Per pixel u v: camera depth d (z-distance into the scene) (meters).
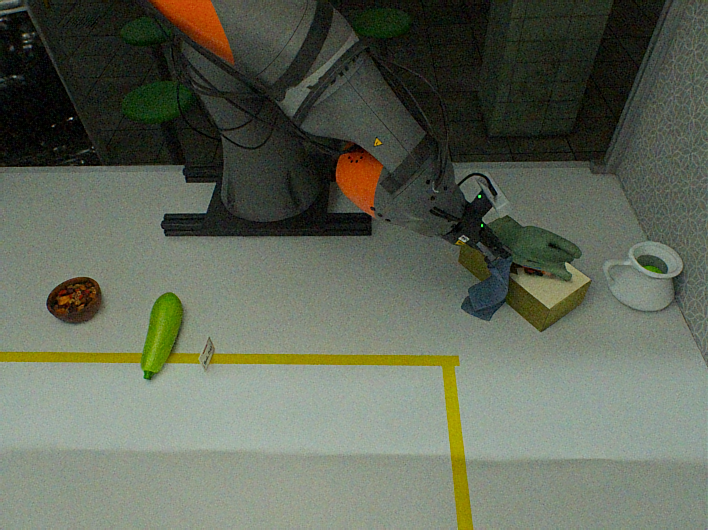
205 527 0.800
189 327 1.056
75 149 2.239
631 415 0.894
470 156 2.572
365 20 2.628
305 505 0.816
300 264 1.160
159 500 0.830
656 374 0.944
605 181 1.308
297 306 1.081
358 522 0.797
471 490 0.821
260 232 1.213
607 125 2.702
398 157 0.677
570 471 0.835
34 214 1.310
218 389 0.959
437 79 3.084
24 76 1.959
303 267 1.153
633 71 3.056
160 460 0.874
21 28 1.870
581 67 2.384
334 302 1.084
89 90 3.161
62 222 1.286
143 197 1.338
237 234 1.221
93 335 1.052
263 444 0.885
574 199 1.267
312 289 1.110
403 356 0.990
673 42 1.062
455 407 0.916
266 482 0.842
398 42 3.423
